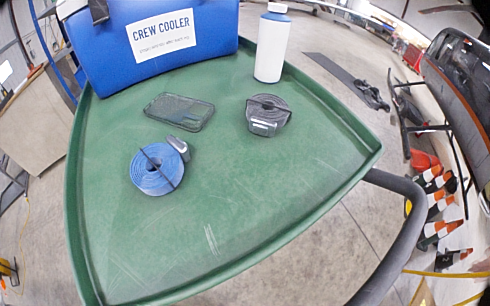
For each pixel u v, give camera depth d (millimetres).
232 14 352
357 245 866
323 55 2481
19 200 773
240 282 777
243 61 445
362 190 1092
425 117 1882
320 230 942
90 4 143
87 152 259
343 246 873
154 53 341
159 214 209
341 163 263
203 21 336
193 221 207
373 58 3124
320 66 2182
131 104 334
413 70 4037
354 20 8052
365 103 1745
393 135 1466
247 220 211
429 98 2592
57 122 848
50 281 495
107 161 250
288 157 266
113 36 245
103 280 144
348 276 756
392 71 2883
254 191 234
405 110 1411
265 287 760
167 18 285
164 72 410
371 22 6776
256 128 272
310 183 242
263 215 215
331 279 760
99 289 134
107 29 223
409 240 97
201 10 308
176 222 205
